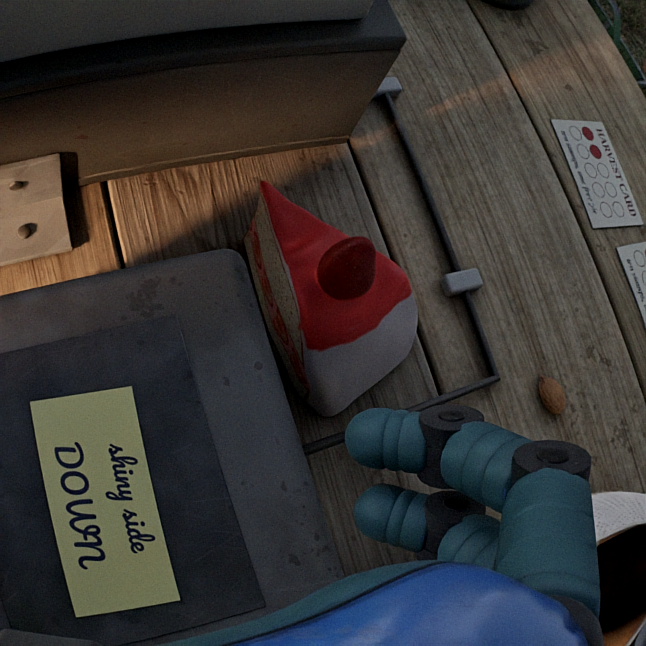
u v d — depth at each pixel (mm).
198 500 212
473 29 495
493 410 393
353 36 315
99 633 189
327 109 371
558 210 457
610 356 430
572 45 527
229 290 239
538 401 404
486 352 397
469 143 453
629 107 522
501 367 404
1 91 260
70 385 212
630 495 334
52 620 186
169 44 285
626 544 337
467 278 406
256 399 229
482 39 494
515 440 137
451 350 398
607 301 444
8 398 205
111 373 218
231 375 229
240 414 226
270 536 215
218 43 292
